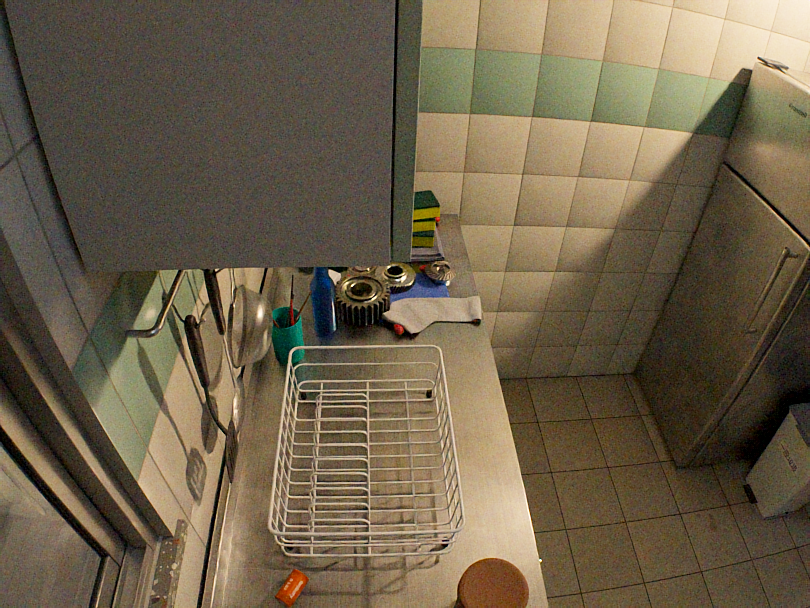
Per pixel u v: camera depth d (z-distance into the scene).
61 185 0.395
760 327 1.438
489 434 1.072
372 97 0.369
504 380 2.320
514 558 0.865
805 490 1.573
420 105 1.494
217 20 0.322
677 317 1.944
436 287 1.435
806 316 1.372
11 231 0.347
